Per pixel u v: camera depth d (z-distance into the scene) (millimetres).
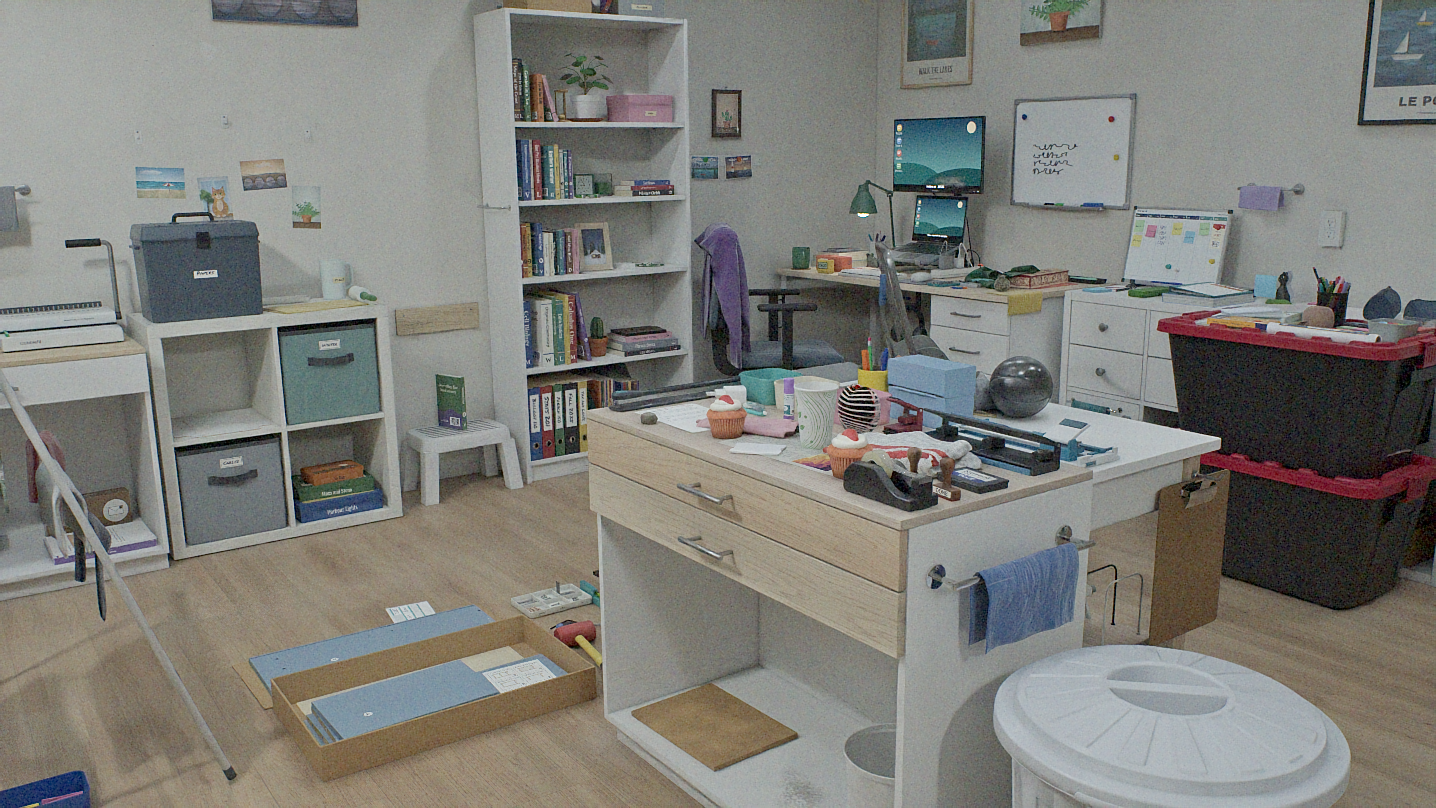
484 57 4365
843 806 2159
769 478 1890
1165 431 2227
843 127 5573
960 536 1728
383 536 3958
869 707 2445
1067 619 1808
